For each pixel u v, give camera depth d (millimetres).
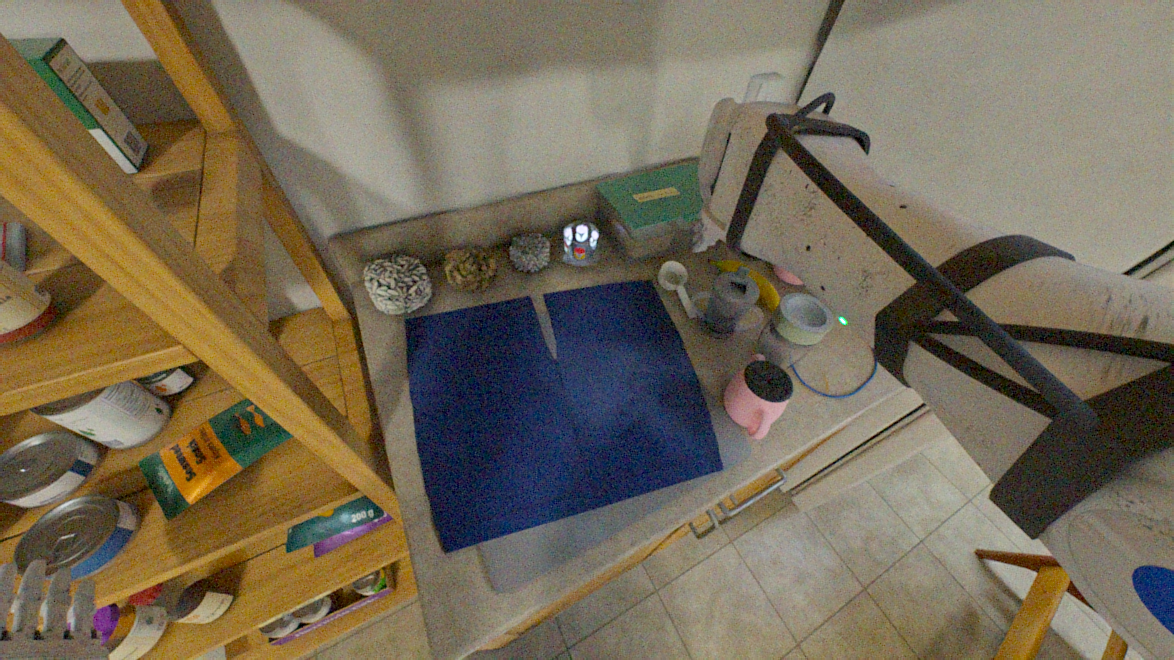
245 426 546
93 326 286
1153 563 123
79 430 506
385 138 602
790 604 1237
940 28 652
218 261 335
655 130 825
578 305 714
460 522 482
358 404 625
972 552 1376
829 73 823
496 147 693
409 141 620
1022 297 162
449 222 716
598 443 557
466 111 628
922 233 199
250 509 522
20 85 179
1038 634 1049
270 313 721
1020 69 589
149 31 384
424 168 661
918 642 1202
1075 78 547
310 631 1030
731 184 318
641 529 498
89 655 353
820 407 630
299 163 573
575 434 562
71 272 315
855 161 252
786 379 559
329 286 668
